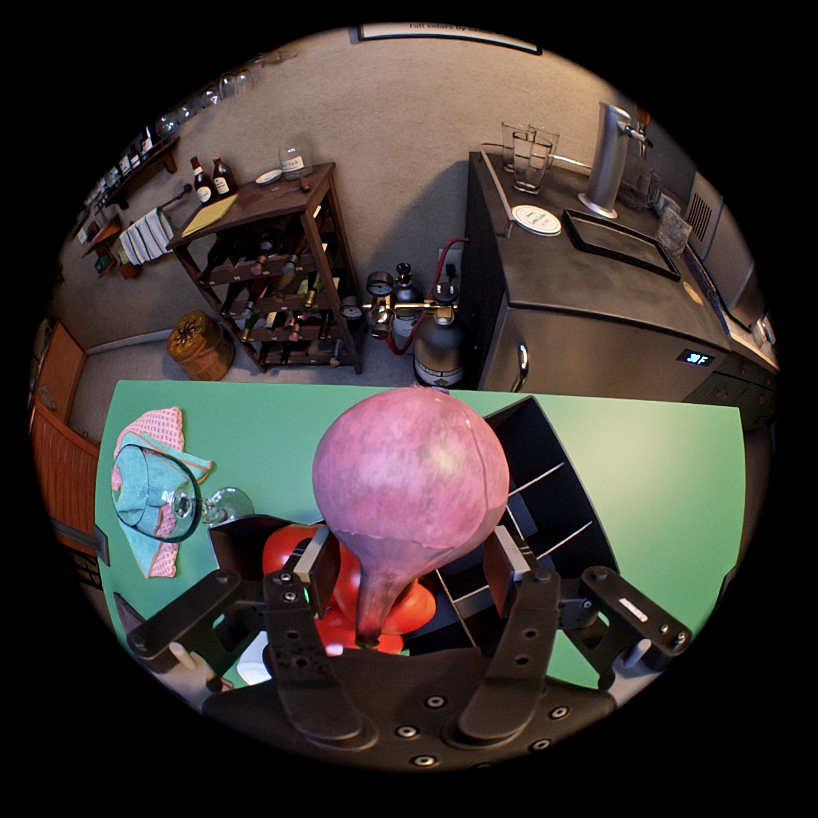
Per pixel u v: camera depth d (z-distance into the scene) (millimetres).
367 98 514
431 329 658
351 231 1012
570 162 589
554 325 430
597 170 426
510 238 459
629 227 501
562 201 529
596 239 461
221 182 666
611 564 147
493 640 152
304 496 282
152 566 228
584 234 466
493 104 498
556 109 441
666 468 259
